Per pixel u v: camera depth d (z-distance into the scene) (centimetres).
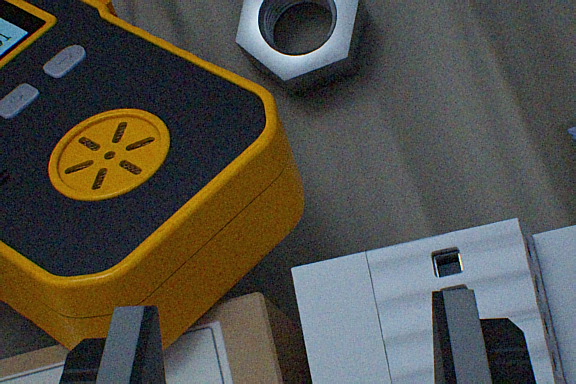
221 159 37.2
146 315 27.0
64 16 42.3
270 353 37.7
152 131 38.5
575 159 43.2
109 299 35.8
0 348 44.9
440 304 26.7
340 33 43.5
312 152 44.6
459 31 44.6
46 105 40.0
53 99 40.1
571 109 43.5
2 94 40.7
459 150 43.8
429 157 43.9
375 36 45.0
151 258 35.9
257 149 37.0
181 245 36.4
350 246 43.8
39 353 38.8
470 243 34.8
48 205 37.5
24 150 39.0
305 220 44.2
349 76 44.8
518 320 34.3
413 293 34.8
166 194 36.8
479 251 34.8
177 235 36.2
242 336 38.0
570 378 35.6
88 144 38.9
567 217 42.9
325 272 35.3
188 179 37.0
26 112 40.0
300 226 44.2
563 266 36.2
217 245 37.2
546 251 36.4
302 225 44.1
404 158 44.1
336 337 34.9
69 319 36.5
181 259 36.6
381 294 34.9
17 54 41.7
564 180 43.1
